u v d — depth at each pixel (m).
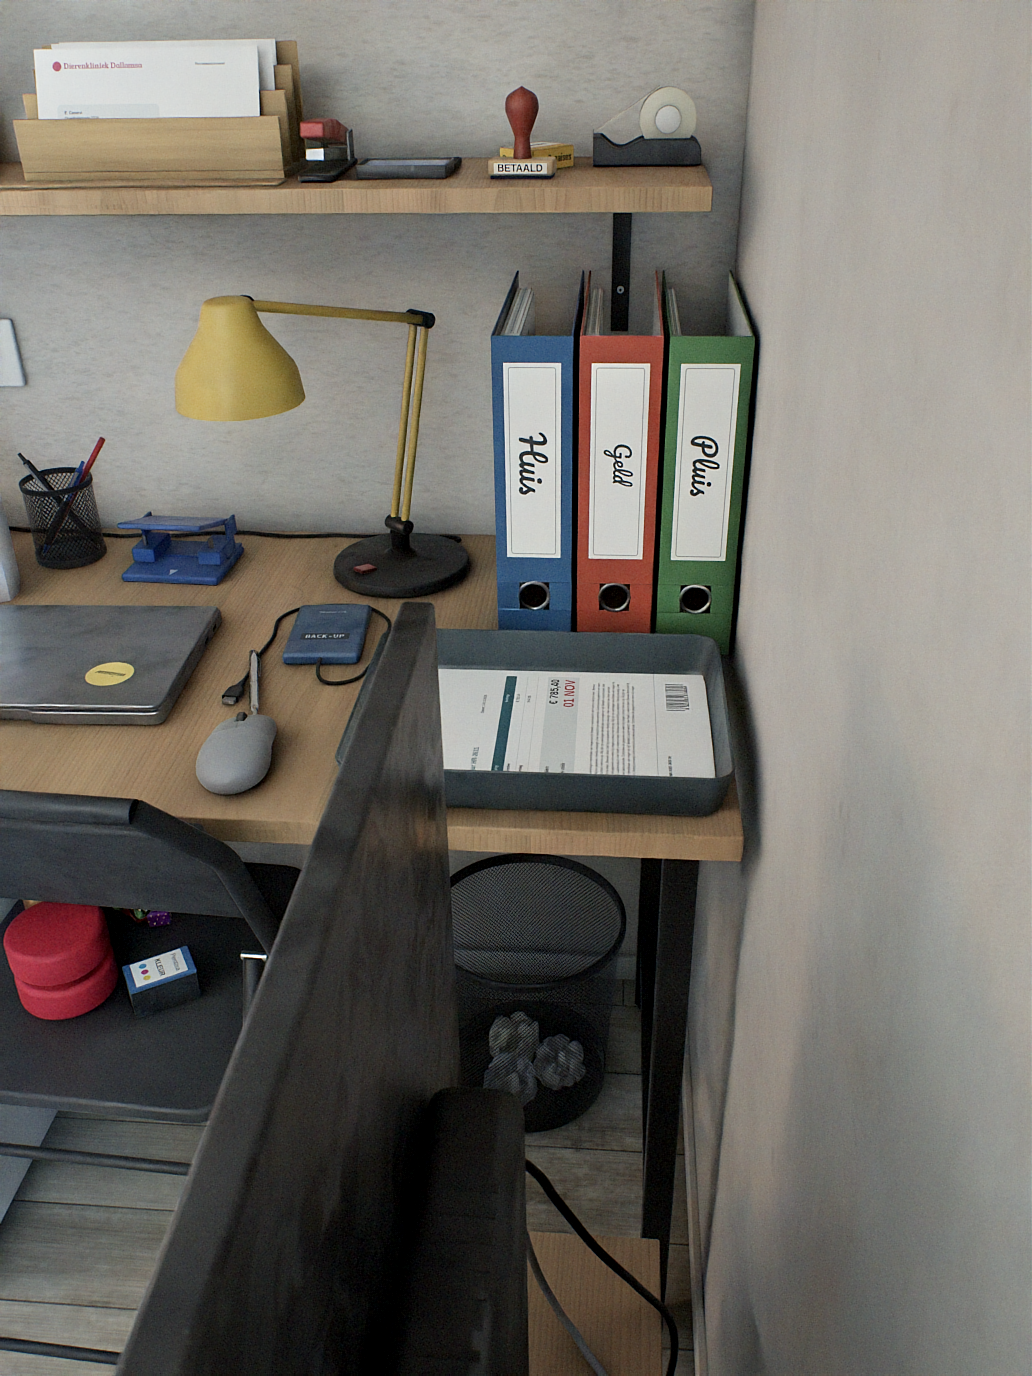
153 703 1.093
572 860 1.633
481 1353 0.446
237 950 1.250
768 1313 0.843
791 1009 0.778
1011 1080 0.359
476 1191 0.505
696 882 1.013
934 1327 0.432
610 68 1.221
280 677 1.177
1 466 1.504
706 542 1.140
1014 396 0.373
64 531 1.468
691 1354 1.332
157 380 1.429
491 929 1.822
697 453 1.096
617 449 1.101
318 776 1.026
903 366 0.520
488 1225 0.491
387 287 1.351
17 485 1.515
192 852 0.907
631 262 1.315
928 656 0.466
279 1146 0.301
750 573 1.080
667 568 1.157
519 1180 0.529
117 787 1.017
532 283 1.335
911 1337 0.463
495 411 1.093
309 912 0.357
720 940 1.263
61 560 1.426
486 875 1.770
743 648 1.120
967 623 0.416
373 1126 0.426
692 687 1.128
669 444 1.095
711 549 1.143
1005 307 0.384
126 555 1.443
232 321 1.085
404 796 0.472
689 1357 1.329
